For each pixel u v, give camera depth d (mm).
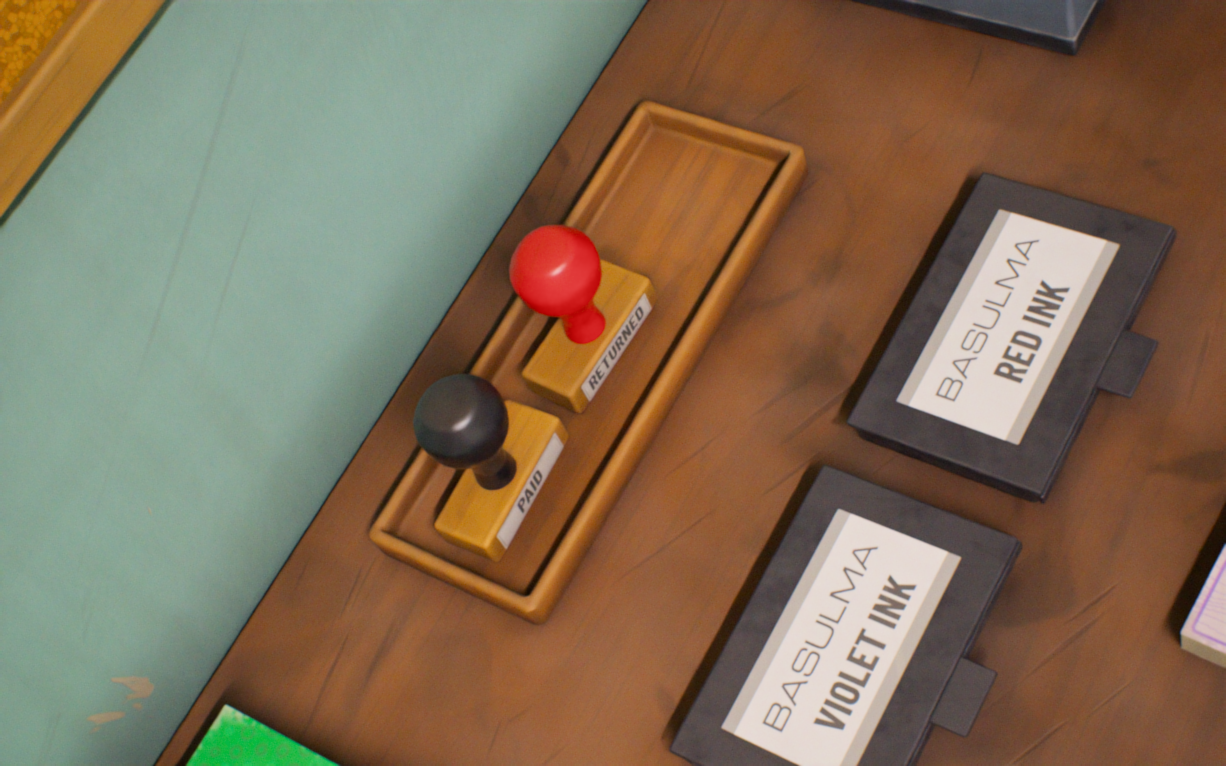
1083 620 586
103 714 625
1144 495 601
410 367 715
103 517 592
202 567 645
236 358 622
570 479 658
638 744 606
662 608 628
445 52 666
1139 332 631
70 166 529
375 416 706
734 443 652
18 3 474
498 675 633
